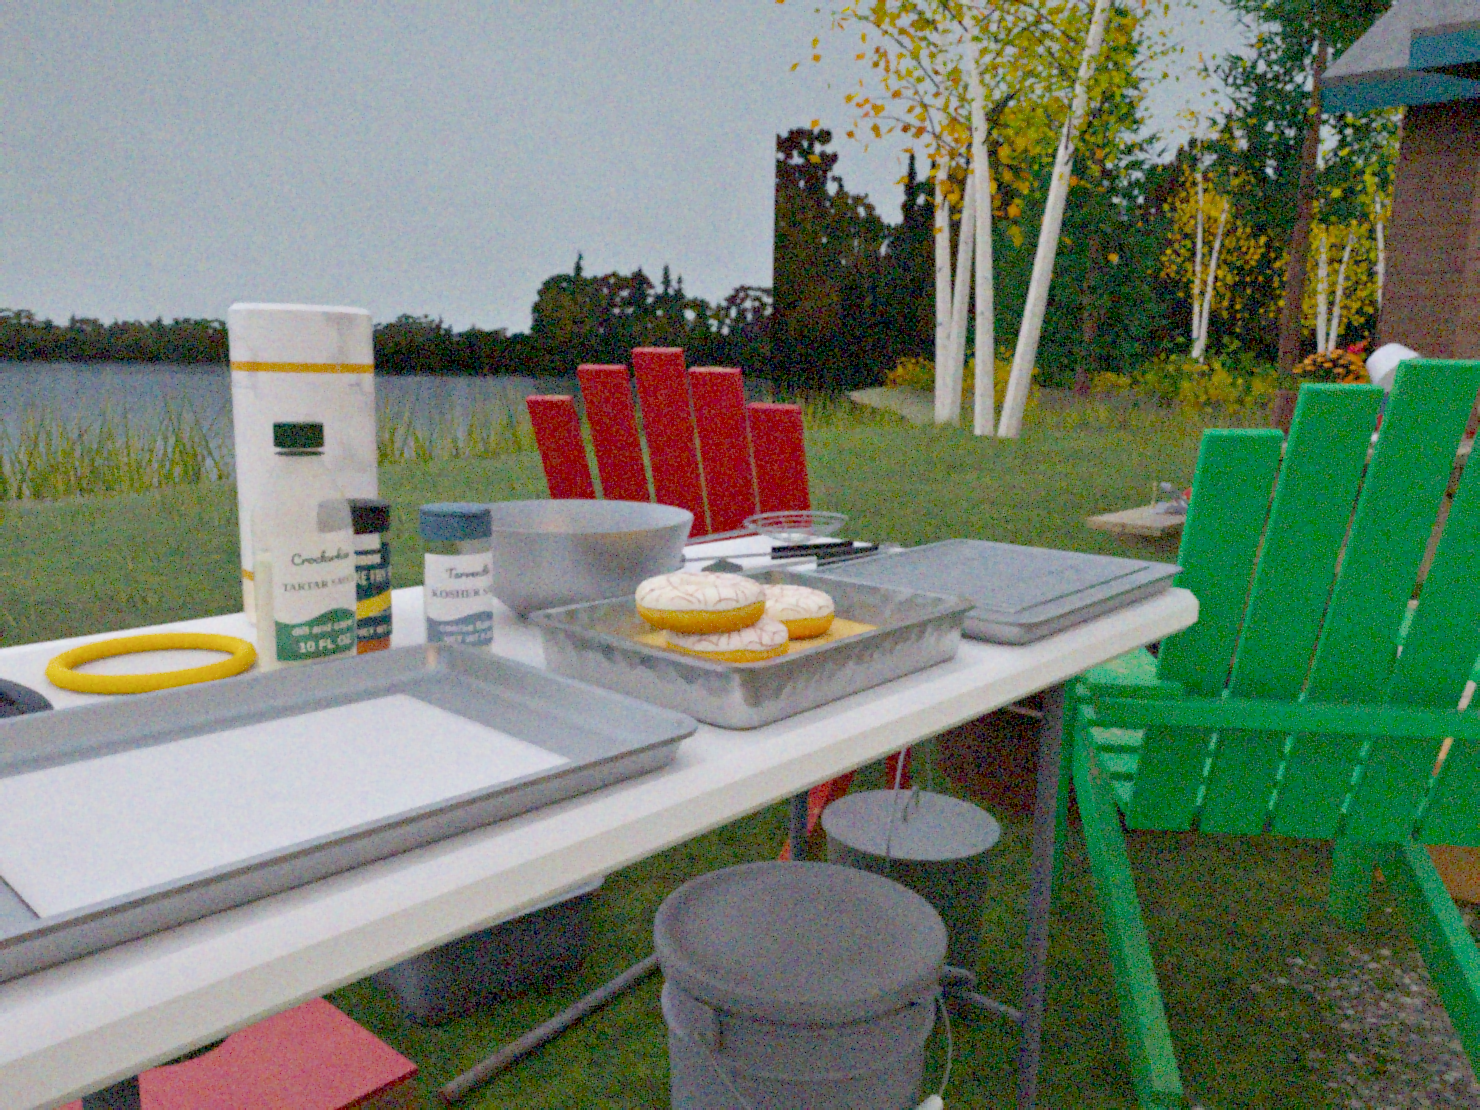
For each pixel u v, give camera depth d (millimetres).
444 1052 1641
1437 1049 1705
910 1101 1219
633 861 656
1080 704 2020
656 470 2003
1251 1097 1581
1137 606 1193
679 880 2203
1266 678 1517
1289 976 1902
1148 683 1504
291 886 517
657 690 791
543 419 2009
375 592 917
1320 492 1377
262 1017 492
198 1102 1412
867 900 1328
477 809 580
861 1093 1158
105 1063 436
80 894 501
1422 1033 1746
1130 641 1149
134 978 449
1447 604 1438
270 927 490
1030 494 8714
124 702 710
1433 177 7277
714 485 1963
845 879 1381
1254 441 1332
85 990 437
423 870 547
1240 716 1478
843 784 2236
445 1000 1695
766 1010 1114
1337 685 1517
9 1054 411
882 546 1496
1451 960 1633
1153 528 4135
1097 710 1505
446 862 556
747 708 751
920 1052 1225
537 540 976
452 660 862
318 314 961
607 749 707
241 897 497
